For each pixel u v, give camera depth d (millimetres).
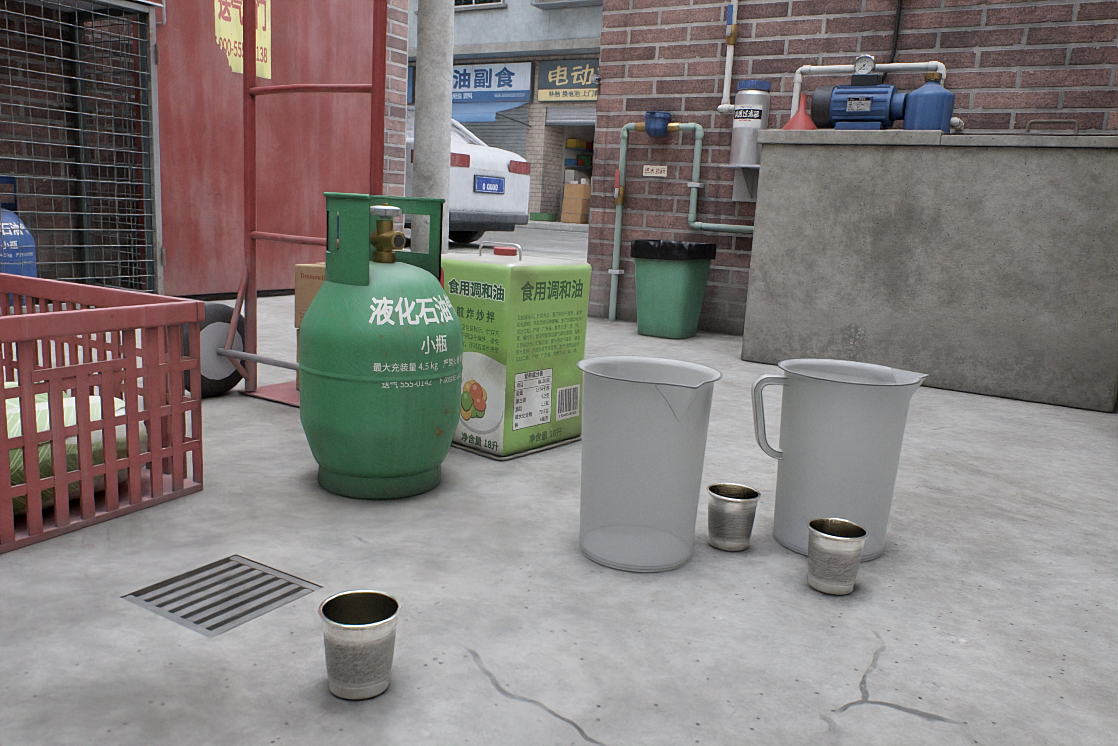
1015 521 1341
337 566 1036
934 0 2785
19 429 1069
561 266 1537
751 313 2671
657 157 3350
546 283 1511
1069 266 2219
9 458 1008
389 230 1279
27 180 2935
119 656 812
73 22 2958
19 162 2905
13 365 1433
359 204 1199
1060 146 2186
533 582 1024
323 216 3823
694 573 1076
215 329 1804
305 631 878
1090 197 2175
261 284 3588
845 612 992
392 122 4180
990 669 881
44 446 1080
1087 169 2170
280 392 1884
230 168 3377
